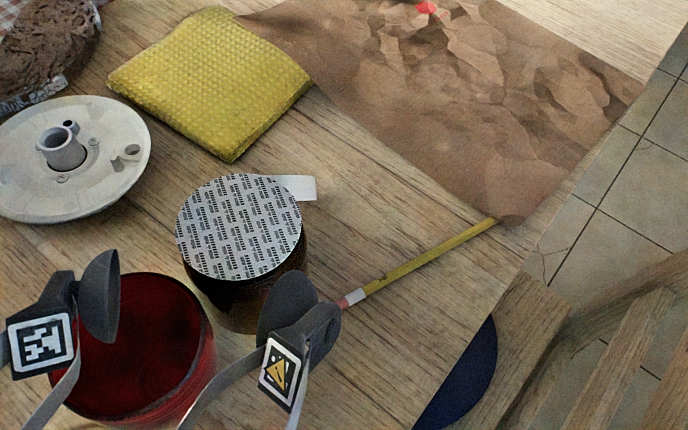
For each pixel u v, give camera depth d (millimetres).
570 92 473
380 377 320
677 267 488
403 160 417
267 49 454
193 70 439
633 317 518
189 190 386
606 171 1405
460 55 491
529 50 502
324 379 317
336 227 378
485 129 440
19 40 438
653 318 492
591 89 478
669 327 1165
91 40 452
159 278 257
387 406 311
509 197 397
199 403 158
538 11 540
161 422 242
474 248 376
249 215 270
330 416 305
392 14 518
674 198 1371
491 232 385
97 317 198
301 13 508
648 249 1276
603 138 446
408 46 493
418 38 500
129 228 365
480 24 519
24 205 348
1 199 350
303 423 302
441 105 452
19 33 440
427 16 520
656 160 1441
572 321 669
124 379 297
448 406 591
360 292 342
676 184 1398
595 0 558
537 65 491
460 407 595
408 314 344
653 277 523
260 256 258
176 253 357
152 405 223
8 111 407
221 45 454
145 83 427
